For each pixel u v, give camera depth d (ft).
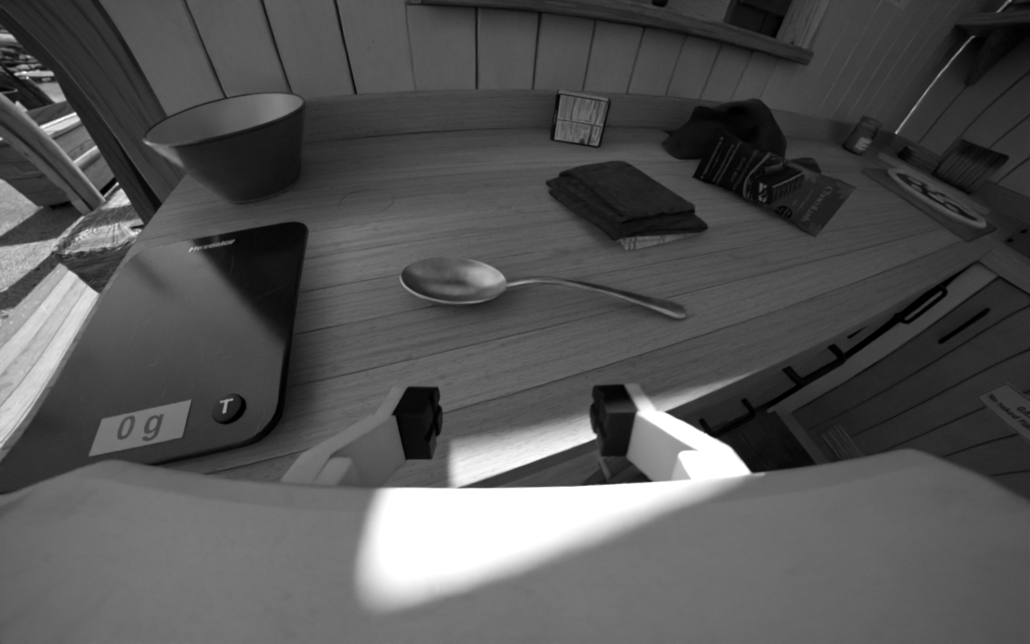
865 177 2.023
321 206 1.045
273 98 1.084
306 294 0.772
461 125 1.601
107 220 2.138
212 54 1.030
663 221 1.016
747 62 1.862
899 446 2.420
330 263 0.856
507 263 0.916
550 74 1.587
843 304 0.944
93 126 1.331
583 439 0.591
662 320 0.818
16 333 3.481
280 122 0.880
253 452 0.513
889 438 2.505
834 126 2.535
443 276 0.824
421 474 0.525
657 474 0.264
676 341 0.774
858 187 1.819
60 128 5.101
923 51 2.167
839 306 0.935
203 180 0.892
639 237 1.003
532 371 0.683
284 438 0.537
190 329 0.601
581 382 0.675
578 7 1.301
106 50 0.865
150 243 0.857
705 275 0.966
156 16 0.865
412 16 1.206
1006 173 2.223
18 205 5.694
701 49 1.707
